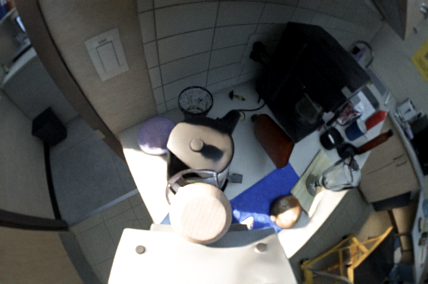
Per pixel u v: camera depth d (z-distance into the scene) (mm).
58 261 570
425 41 458
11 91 568
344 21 573
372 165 1296
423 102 780
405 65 842
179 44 347
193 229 75
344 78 310
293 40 386
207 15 310
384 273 608
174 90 483
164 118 463
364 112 660
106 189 1205
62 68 201
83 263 820
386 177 1151
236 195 477
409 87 900
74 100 278
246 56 514
